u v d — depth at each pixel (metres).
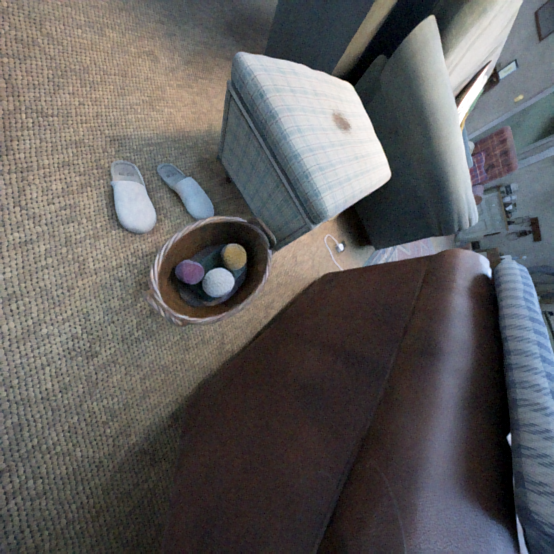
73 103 0.416
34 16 0.390
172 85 0.571
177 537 0.176
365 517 0.115
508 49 2.043
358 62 0.617
